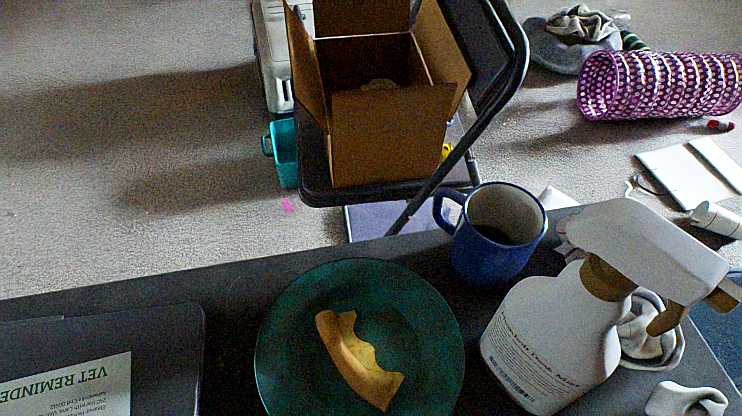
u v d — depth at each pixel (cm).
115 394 40.3
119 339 43.4
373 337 45.8
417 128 84.8
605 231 26.3
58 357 42.3
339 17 98.0
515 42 70.5
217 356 45.1
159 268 132.8
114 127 166.1
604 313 29.8
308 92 81.3
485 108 76.3
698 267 23.7
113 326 44.2
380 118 80.3
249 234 140.7
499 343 39.9
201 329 44.6
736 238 143.3
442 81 87.8
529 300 35.1
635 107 161.8
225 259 135.2
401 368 44.0
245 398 42.9
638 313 46.7
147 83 181.1
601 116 165.3
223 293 49.1
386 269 49.2
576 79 191.4
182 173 154.3
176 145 161.8
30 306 47.6
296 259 51.9
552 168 161.0
